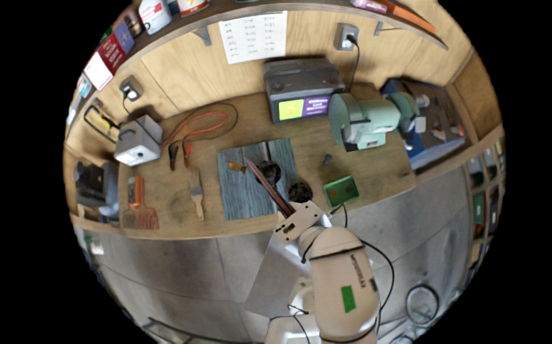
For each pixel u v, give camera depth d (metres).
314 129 0.698
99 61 0.094
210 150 0.671
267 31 0.457
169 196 0.608
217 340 0.673
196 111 0.733
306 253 0.255
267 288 0.526
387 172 0.641
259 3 0.197
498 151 0.619
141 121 0.548
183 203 0.602
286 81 0.541
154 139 0.609
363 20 0.420
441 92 0.779
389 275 1.228
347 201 0.601
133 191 0.572
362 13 0.214
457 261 1.102
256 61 0.584
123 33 0.136
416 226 1.376
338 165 0.651
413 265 1.231
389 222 1.410
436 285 1.050
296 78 0.545
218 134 0.693
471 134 0.632
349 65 0.672
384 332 0.909
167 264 1.253
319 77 0.549
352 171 0.644
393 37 0.482
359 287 0.138
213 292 1.197
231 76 0.627
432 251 1.253
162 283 1.161
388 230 1.385
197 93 0.659
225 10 0.193
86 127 0.412
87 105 0.172
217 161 0.656
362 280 0.144
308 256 0.250
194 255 1.314
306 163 0.654
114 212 0.679
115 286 0.902
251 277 1.271
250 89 0.733
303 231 0.292
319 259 0.187
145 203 0.593
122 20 0.110
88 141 0.513
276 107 0.591
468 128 0.656
